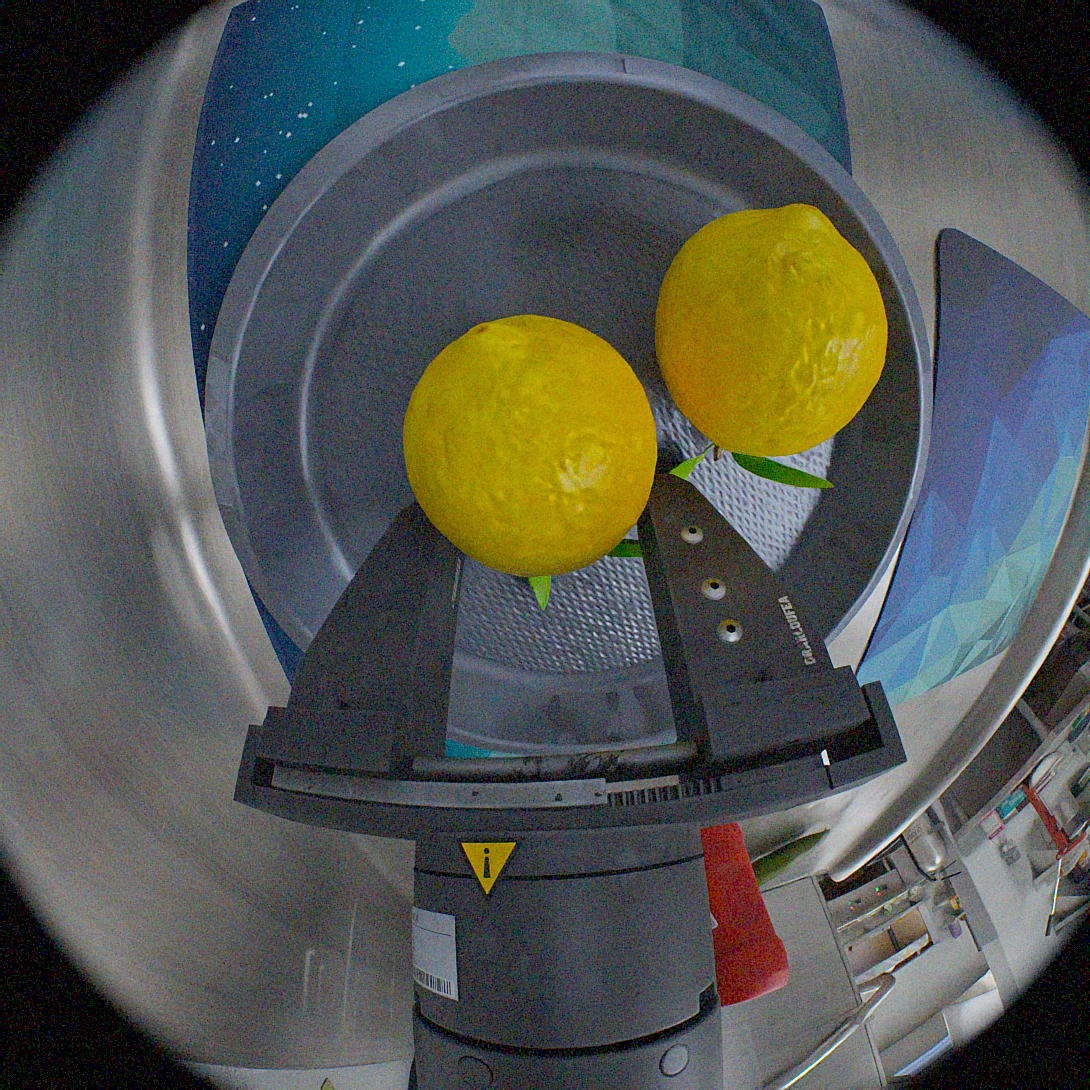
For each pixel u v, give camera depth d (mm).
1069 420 157
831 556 174
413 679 90
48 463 68
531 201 110
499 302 125
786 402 87
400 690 88
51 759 55
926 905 2334
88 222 53
